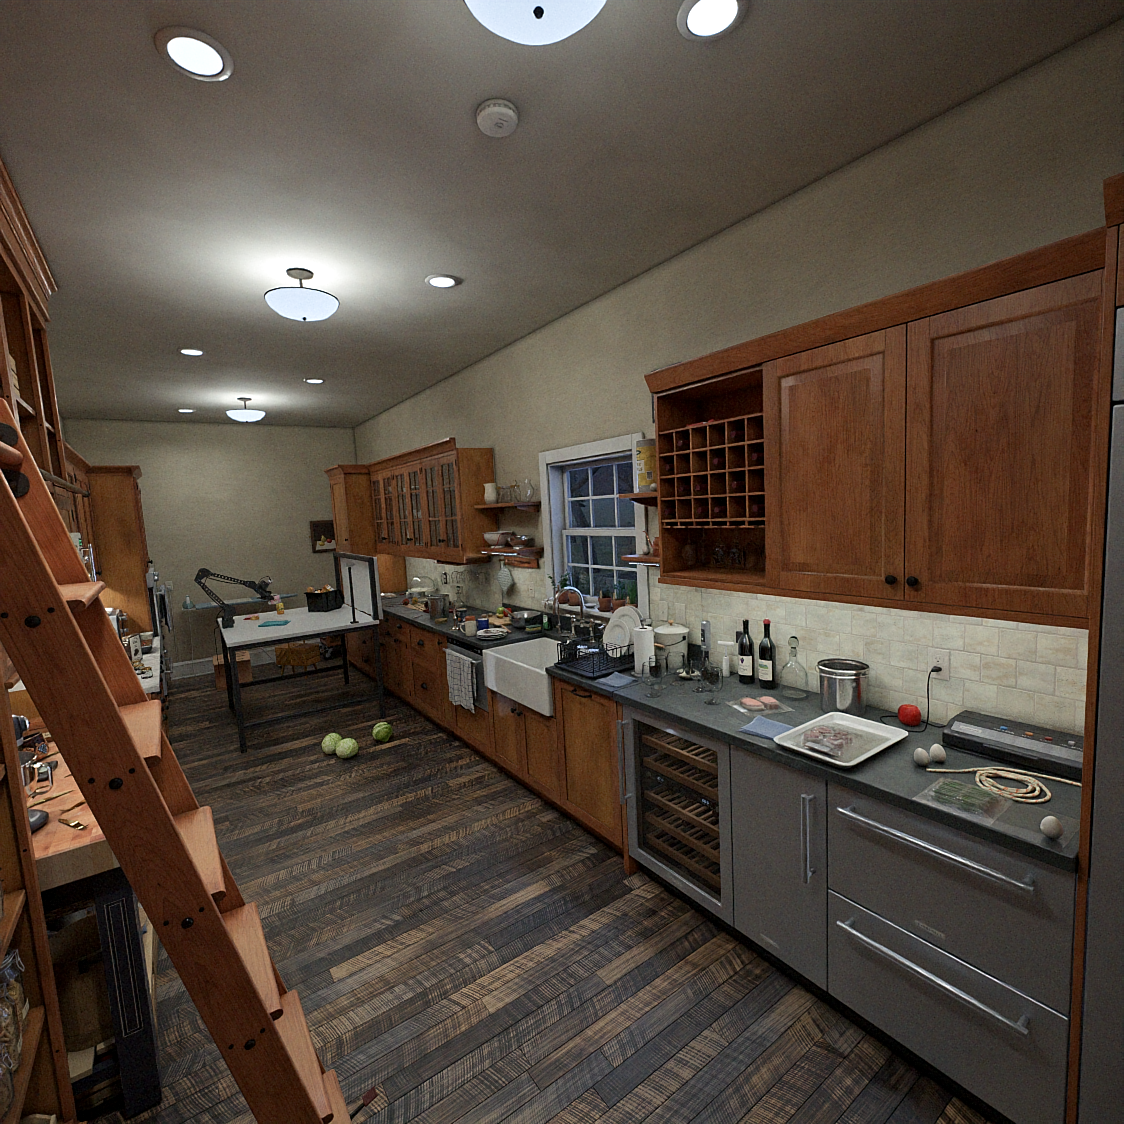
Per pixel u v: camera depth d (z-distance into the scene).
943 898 1.575
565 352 3.730
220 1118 1.719
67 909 1.737
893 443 1.831
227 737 4.812
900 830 1.653
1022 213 1.763
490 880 2.759
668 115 1.837
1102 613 1.258
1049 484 1.522
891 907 1.698
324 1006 2.095
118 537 4.478
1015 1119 1.486
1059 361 1.480
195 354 4.077
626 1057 1.839
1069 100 1.650
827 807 1.847
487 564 4.923
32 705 2.470
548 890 2.665
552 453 3.936
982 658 1.963
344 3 1.375
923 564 1.795
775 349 2.117
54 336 3.566
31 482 1.098
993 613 1.657
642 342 3.150
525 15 1.190
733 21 1.480
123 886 1.686
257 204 2.219
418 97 1.698
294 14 1.397
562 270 2.993
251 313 3.360
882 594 1.909
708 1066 1.795
